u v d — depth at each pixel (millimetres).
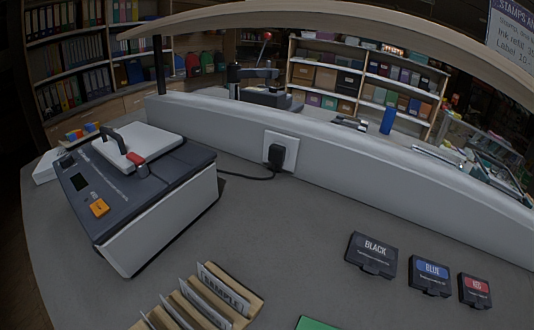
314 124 447
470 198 254
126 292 220
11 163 1899
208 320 187
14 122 1944
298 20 306
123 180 251
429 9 2524
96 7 1145
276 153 418
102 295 205
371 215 373
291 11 235
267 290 250
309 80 2067
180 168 282
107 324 174
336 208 388
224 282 228
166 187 250
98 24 1271
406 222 355
